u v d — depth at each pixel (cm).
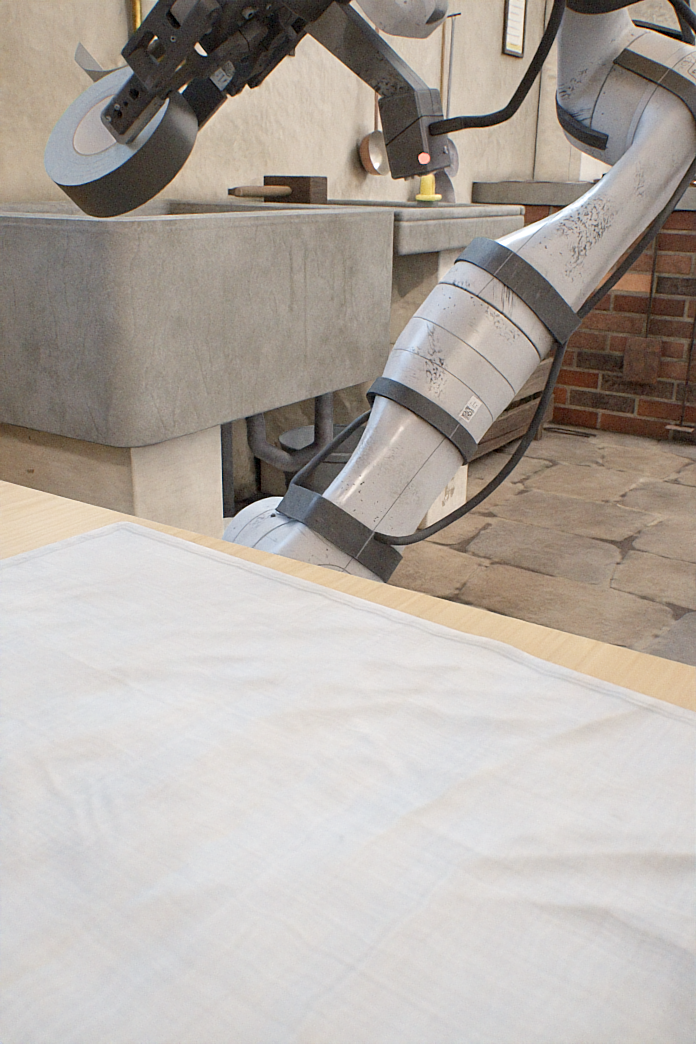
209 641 31.0
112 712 26.8
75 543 39.0
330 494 64.2
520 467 307.5
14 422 156.5
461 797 23.4
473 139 347.5
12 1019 16.9
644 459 319.1
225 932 19.1
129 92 52.8
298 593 34.7
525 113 378.9
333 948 18.7
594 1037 16.8
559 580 221.6
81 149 58.7
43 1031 16.7
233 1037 16.7
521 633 32.1
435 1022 17.1
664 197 67.3
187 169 231.3
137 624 32.1
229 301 154.9
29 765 24.4
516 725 26.6
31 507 43.3
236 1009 17.3
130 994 17.6
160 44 51.7
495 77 352.1
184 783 23.8
